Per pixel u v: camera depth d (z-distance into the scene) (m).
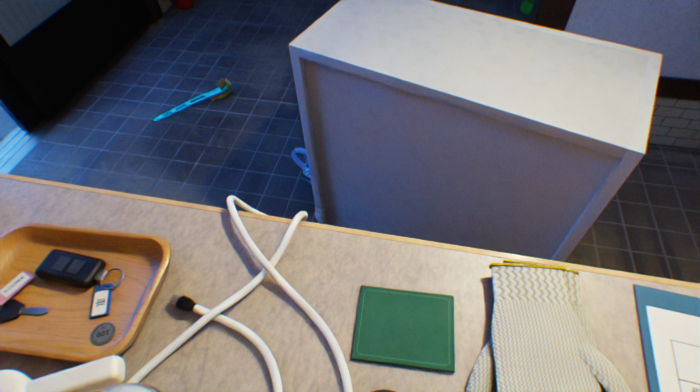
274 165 1.767
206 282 0.435
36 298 0.421
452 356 0.378
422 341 0.387
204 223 0.483
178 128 1.930
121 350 0.371
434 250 0.453
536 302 0.392
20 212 0.499
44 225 0.454
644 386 0.362
